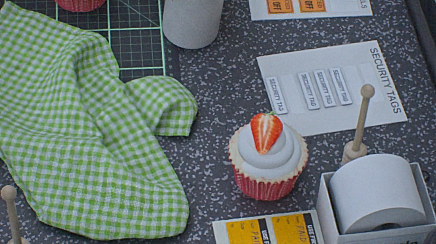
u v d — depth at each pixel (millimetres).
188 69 1197
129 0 1244
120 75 1185
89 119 1121
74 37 1208
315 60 1210
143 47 1208
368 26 1242
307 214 1101
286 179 1079
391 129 1165
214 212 1100
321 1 1257
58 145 1097
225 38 1223
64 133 1122
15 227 1011
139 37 1215
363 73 1203
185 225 1078
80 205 1073
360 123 1084
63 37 1209
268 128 1068
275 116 1067
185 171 1125
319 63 1208
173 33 1200
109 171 1078
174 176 1114
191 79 1190
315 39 1228
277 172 1075
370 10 1253
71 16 1228
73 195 1076
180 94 1147
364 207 1026
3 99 1153
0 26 1214
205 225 1091
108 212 1071
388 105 1180
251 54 1212
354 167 1049
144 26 1224
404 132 1163
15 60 1189
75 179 1082
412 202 1031
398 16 1252
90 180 1081
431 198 1119
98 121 1124
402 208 1023
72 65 1153
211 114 1166
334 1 1258
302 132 1156
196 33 1192
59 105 1134
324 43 1225
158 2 1244
